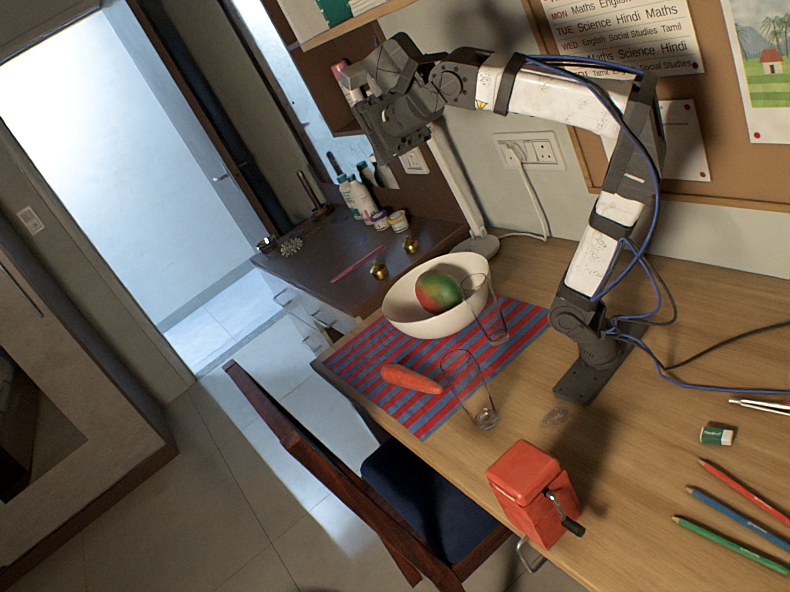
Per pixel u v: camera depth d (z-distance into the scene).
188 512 2.353
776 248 0.834
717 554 0.573
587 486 0.729
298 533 1.969
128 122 3.929
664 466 0.697
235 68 2.285
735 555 0.562
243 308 4.017
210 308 4.349
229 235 4.494
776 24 0.613
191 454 2.729
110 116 3.858
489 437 0.886
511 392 0.947
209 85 2.731
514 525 0.726
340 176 1.924
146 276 4.238
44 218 2.771
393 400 1.077
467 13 1.062
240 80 2.329
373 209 1.868
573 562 0.651
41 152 3.681
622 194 0.668
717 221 0.901
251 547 2.012
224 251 4.502
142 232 4.153
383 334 1.294
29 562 2.499
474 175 1.411
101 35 3.697
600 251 0.756
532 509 0.643
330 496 2.054
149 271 4.241
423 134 0.859
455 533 1.099
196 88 2.957
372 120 0.823
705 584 0.554
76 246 2.882
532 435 0.848
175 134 4.115
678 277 0.982
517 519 0.692
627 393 0.826
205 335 3.935
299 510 2.065
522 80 0.654
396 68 0.718
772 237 0.828
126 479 2.670
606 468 0.738
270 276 2.089
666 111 0.833
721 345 0.808
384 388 1.122
